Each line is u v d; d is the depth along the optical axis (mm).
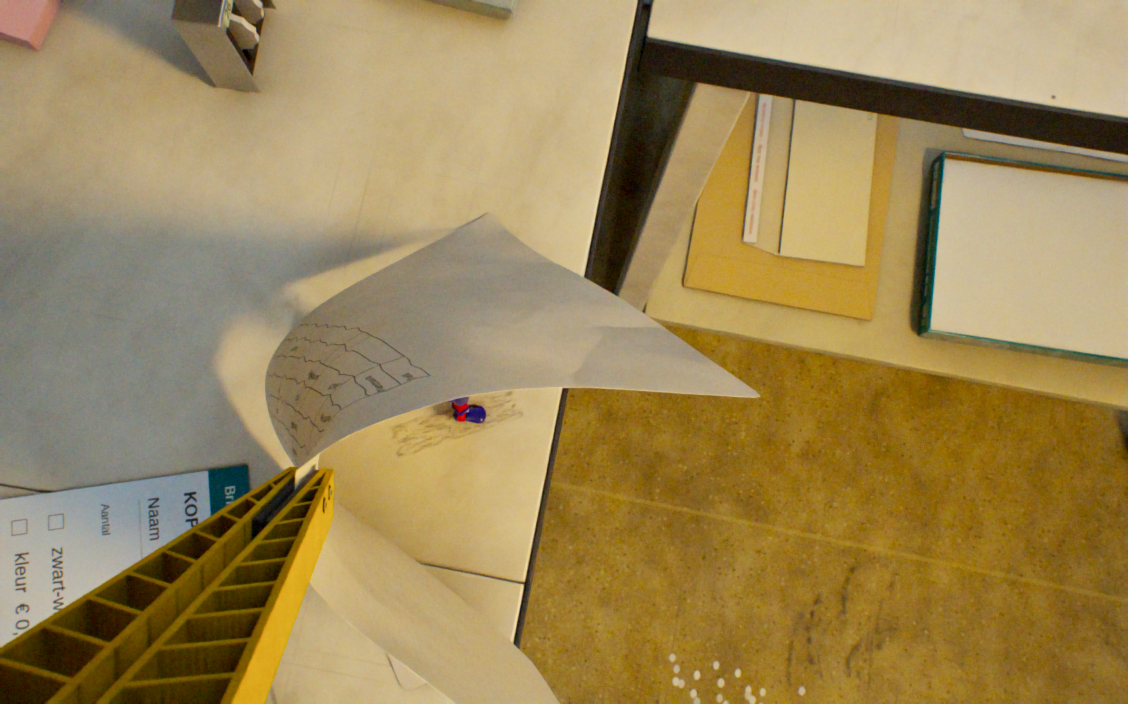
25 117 460
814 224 1114
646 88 1422
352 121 461
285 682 407
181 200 452
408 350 266
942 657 1256
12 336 437
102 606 156
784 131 1142
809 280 1103
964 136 1149
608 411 1320
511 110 463
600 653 1252
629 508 1292
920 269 1113
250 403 432
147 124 460
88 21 470
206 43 417
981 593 1274
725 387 288
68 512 420
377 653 410
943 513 1295
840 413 1322
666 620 1262
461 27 472
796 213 1117
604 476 1301
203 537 184
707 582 1273
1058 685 1251
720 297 1104
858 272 1107
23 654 144
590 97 465
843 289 1102
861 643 1259
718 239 1114
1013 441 1317
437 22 473
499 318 300
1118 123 467
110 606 155
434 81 466
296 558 176
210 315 440
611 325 321
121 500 421
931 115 490
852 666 1253
